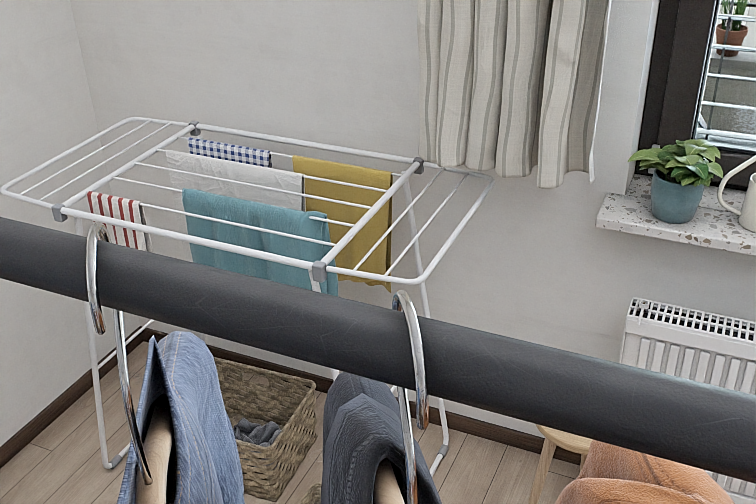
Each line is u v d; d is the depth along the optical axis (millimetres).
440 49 1728
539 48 1656
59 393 2616
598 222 1851
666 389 240
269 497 2293
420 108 1816
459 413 2497
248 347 2747
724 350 1876
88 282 301
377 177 2011
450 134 1791
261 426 2481
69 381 2648
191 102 2341
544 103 1657
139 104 2425
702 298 1985
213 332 296
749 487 2030
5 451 2434
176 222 2600
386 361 267
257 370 2467
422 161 2046
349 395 499
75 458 2460
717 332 1891
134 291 303
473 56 1707
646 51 1782
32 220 2372
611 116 1861
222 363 2511
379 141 2146
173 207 2574
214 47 2216
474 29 1669
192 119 2369
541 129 1686
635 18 1738
